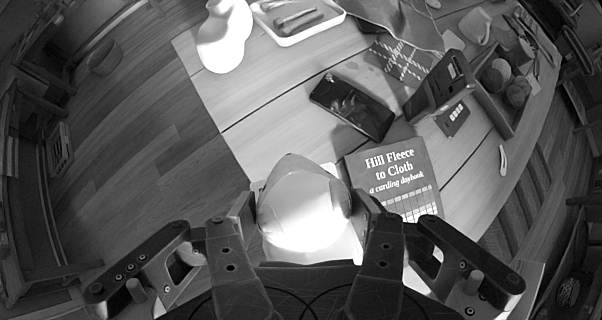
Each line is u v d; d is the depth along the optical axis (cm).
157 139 120.3
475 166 37.4
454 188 36.8
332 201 10.7
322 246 12.2
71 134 126.6
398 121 40.0
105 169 118.2
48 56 106.4
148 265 5.8
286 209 10.5
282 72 42.9
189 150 118.0
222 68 39.3
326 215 10.5
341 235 12.8
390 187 35.8
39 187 105.9
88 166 119.4
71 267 74.6
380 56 42.7
